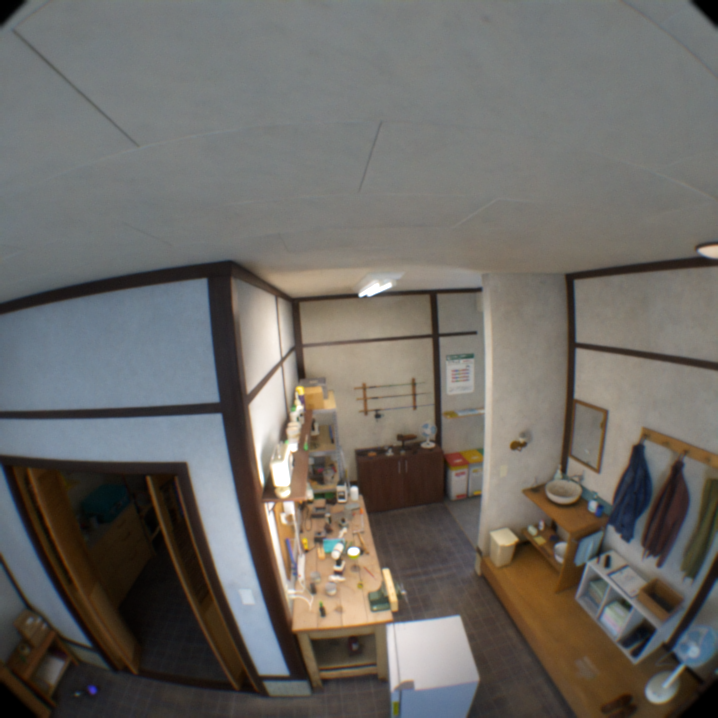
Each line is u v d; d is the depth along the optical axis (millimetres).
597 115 323
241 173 523
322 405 3131
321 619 1667
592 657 1367
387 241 1223
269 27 206
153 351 1318
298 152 474
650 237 1002
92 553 2132
